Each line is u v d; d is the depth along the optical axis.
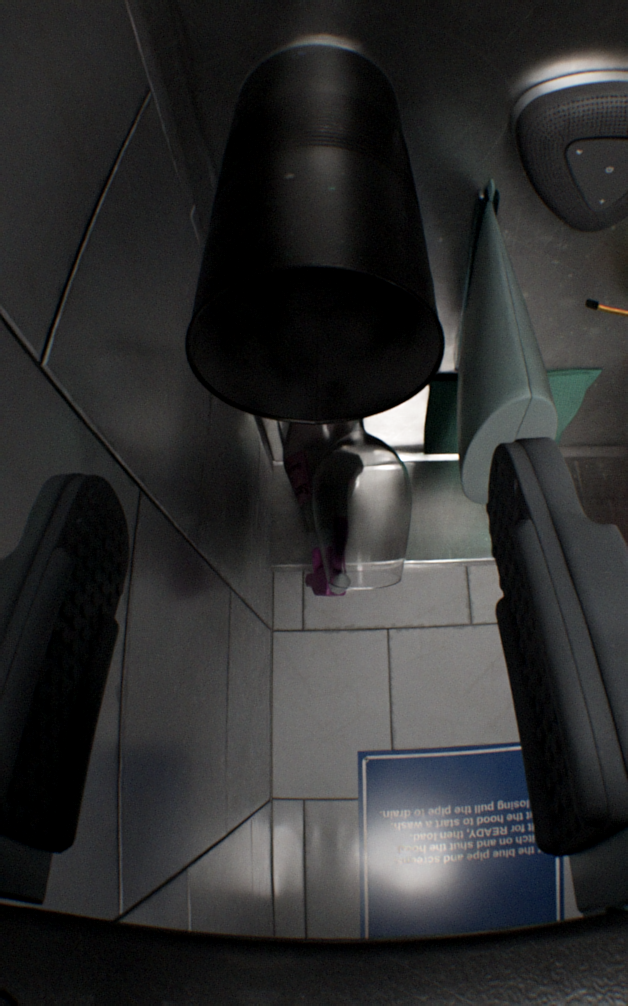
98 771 0.192
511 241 0.387
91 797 0.183
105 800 0.194
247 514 0.534
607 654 0.066
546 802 0.074
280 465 0.720
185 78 0.254
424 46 0.246
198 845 0.304
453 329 0.489
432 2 0.222
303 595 0.676
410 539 0.672
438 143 0.309
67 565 0.090
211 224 0.211
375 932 0.510
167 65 0.245
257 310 0.271
